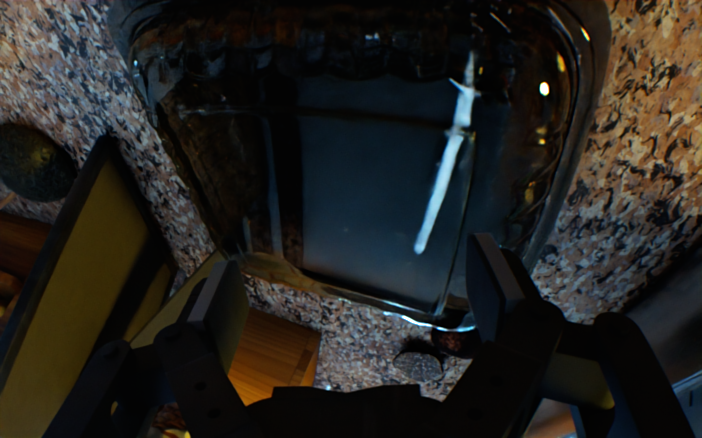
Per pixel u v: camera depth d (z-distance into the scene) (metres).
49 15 0.230
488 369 0.058
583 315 0.185
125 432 0.122
